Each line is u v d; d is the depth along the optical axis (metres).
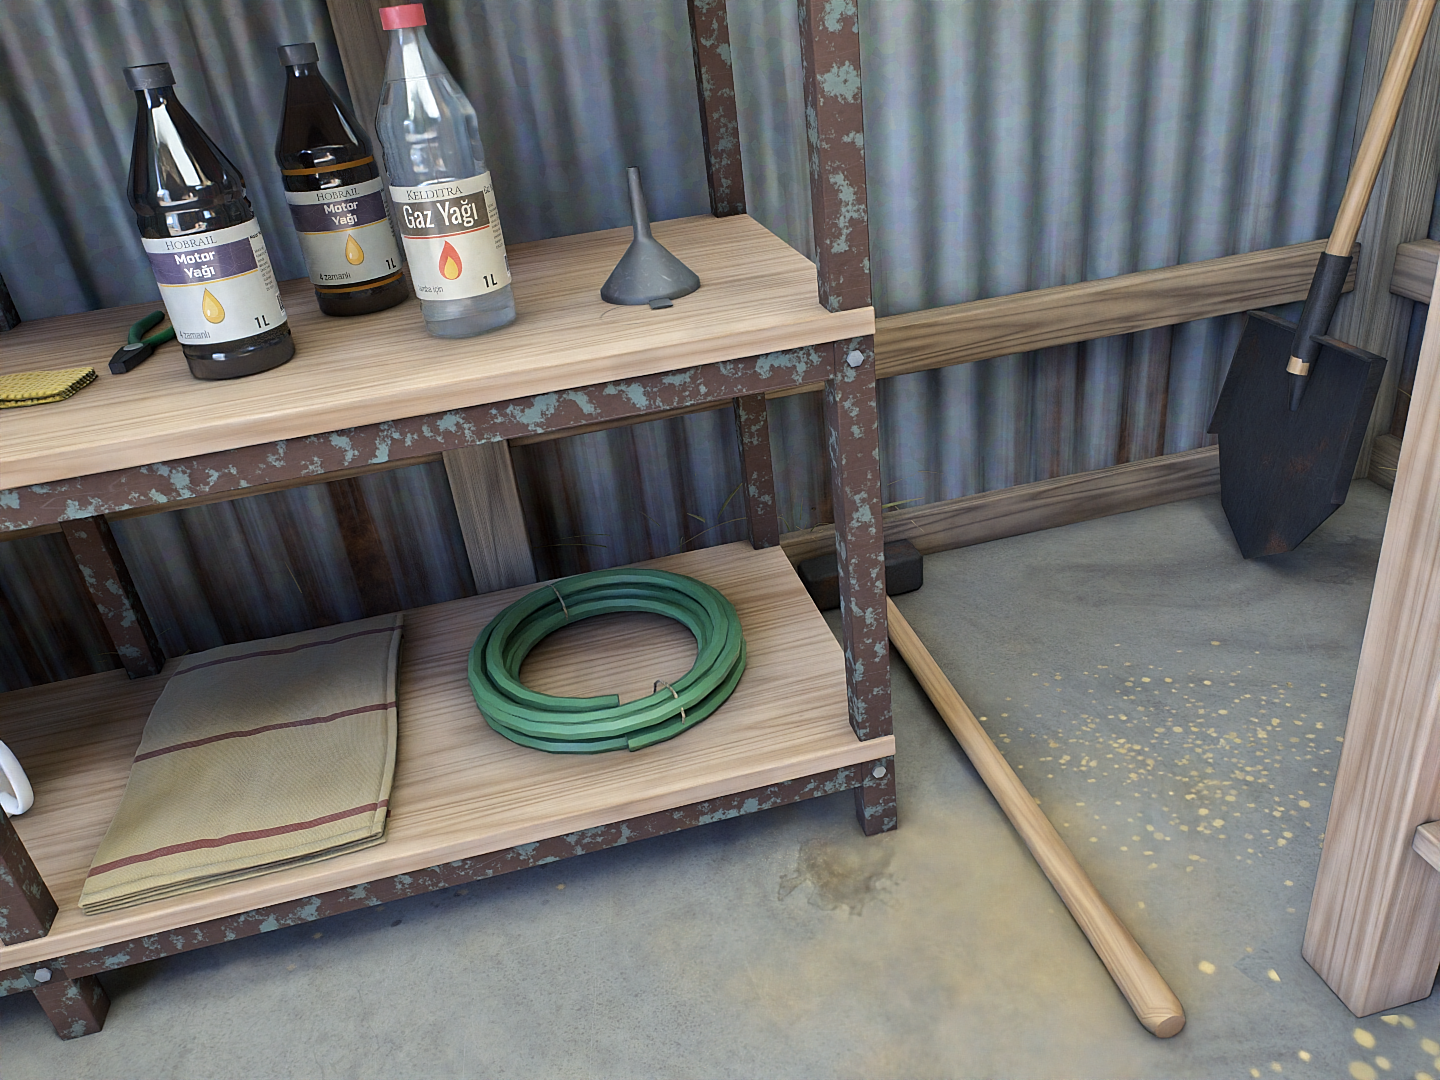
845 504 0.944
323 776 1.080
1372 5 1.456
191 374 0.905
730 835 1.151
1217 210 1.527
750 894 1.076
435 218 0.860
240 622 1.467
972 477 1.627
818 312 0.869
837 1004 0.953
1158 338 1.597
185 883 0.982
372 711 1.170
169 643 1.456
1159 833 1.089
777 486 1.560
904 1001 0.948
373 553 1.478
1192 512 1.657
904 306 1.489
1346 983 0.889
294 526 1.440
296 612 1.478
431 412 0.821
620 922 1.062
